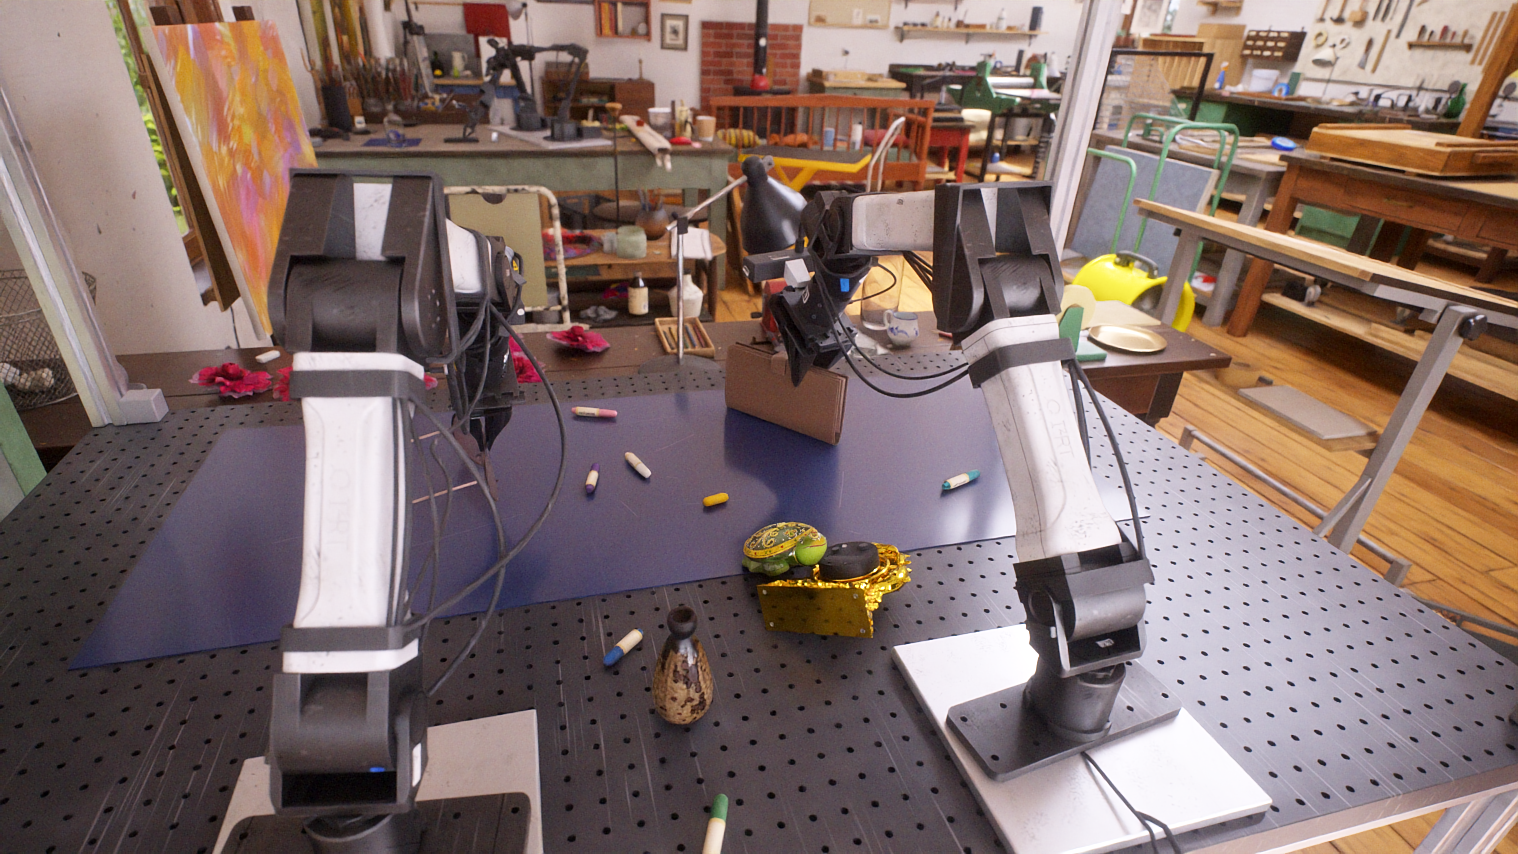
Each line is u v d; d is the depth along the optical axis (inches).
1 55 68.40
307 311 18.46
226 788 22.94
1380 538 94.13
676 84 318.09
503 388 34.00
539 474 38.45
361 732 17.83
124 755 23.64
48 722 24.61
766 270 39.28
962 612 30.60
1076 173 48.81
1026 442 24.13
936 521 35.97
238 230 64.22
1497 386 114.71
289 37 152.92
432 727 24.29
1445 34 215.93
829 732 25.26
